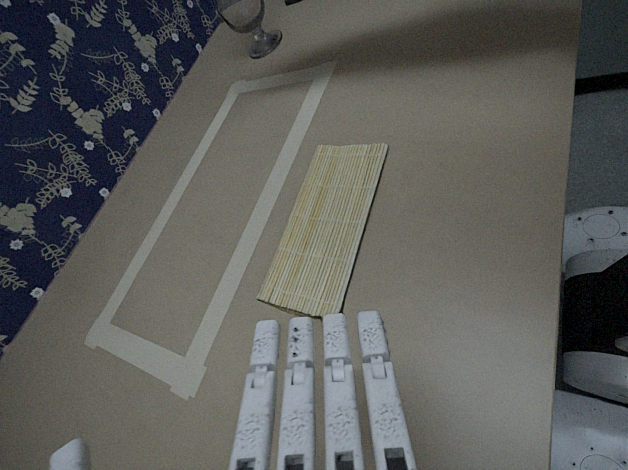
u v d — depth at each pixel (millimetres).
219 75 795
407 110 463
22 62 608
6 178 603
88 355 518
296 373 167
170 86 846
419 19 550
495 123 390
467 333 299
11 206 612
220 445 352
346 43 614
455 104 430
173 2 835
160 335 469
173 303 489
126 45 751
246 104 672
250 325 408
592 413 510
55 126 655
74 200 693
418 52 511
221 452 348
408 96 476
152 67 804
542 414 251
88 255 664
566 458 500
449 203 367
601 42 974
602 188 1001
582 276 504
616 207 628
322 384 335
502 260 315
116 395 452
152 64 803
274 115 608
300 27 726
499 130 383
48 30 635
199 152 664
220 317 436
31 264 644
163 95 833
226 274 468
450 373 290
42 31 628
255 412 151
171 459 370
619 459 477
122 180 758
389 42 557
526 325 282
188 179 634
